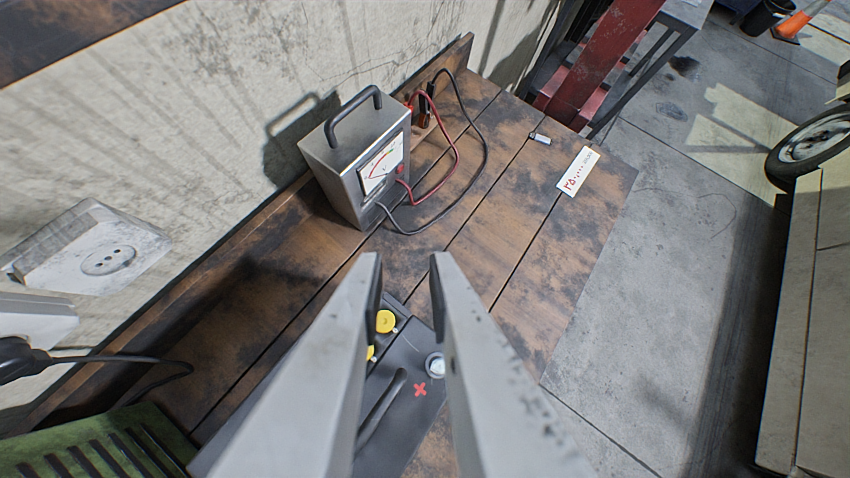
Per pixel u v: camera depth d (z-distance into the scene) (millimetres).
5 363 224
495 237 554
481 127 661
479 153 631
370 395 281
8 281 242
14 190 213
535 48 1460
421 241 535
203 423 395
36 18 84
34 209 229
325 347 57
